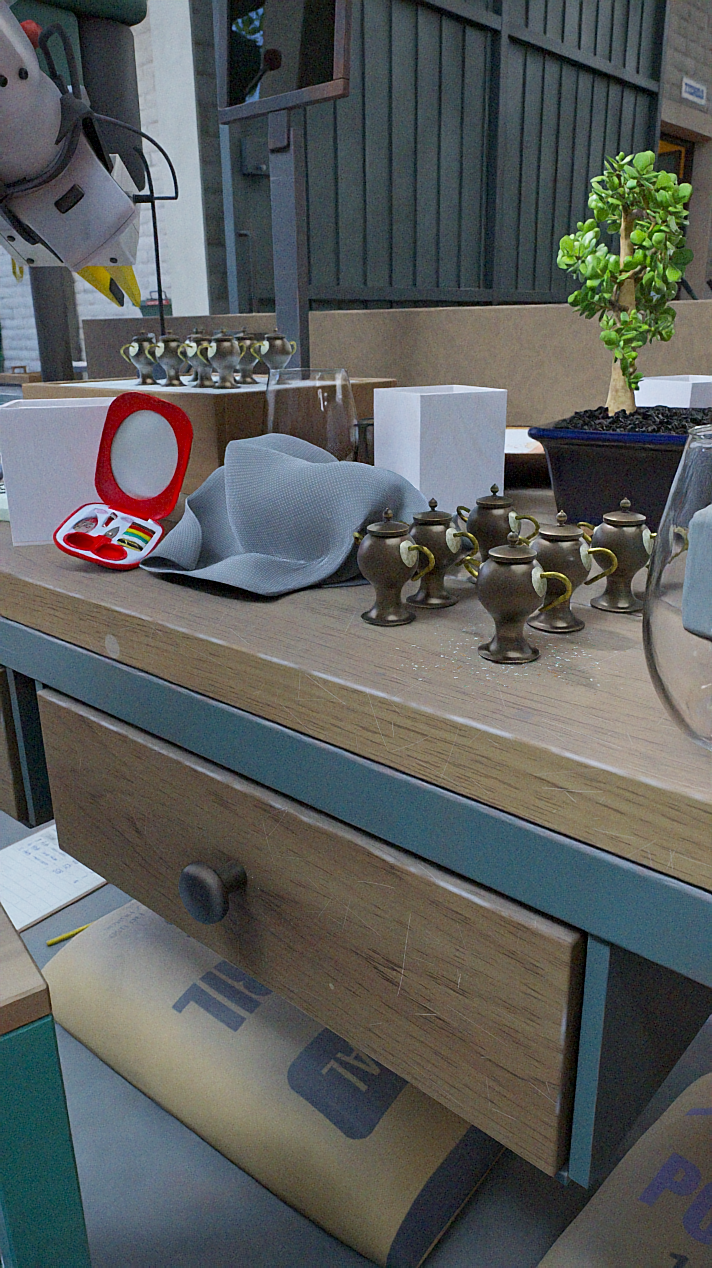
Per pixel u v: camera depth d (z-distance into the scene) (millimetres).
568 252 609
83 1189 930
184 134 2962
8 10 530
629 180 577
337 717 415
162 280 6256
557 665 419
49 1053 381
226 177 2887
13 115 553
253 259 2922
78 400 718
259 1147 899
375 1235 826
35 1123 386
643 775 318
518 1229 881
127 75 1283
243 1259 858
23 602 594
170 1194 923
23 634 606
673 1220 787
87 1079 1066
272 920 488
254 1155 905
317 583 551
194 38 2852
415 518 500
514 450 1021
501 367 1071
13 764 671
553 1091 379
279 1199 916
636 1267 751
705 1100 921
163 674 504
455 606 510
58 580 577
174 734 512
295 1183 872
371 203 3427
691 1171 832
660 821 315
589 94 4378
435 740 378
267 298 3089
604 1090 379
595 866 339
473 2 3621
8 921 411
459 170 3771
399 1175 851
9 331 7765
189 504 614
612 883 335
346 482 533
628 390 647
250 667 449
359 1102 896
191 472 854
